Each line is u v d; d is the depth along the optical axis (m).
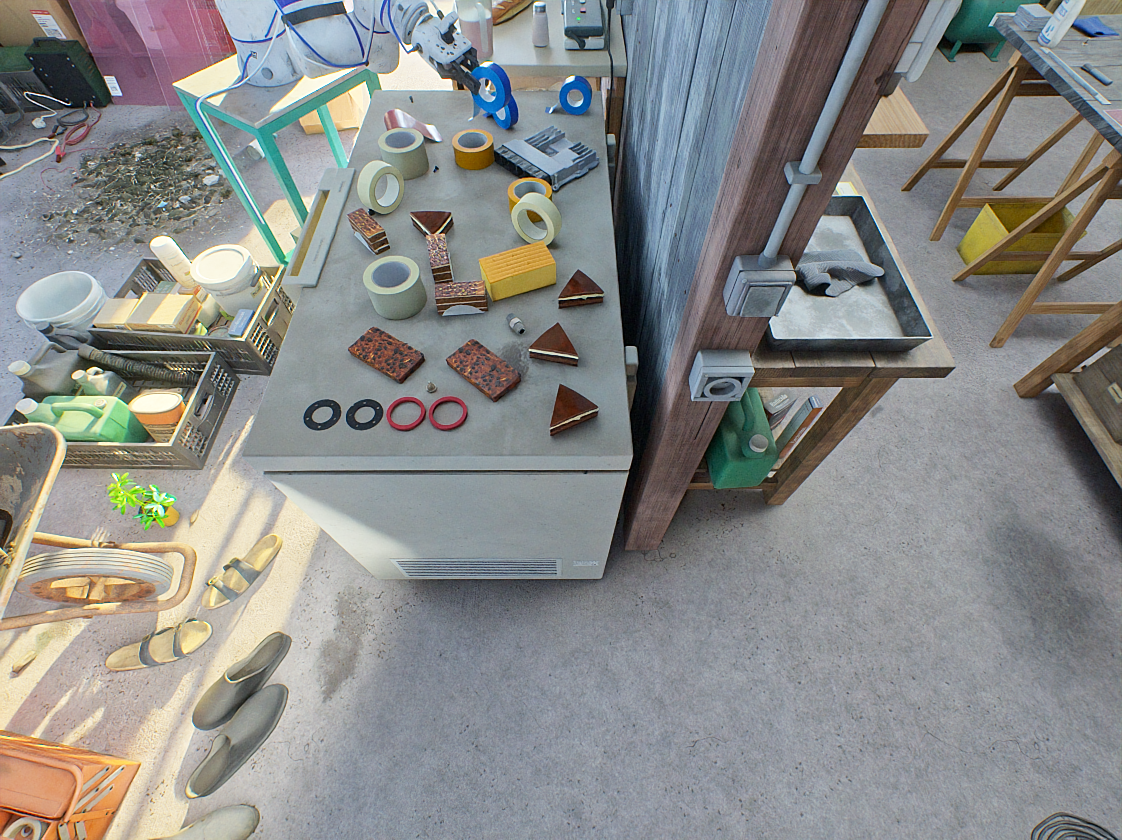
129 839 1.335
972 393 2.077
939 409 2.036
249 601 1.645
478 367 1.037
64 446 1.342
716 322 0.799
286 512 1.803
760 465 1.544
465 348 1.063
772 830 1.346
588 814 1.362
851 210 1.319
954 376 2.122
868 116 0.539
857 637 1.593
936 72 3.448
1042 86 2.121
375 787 1.391
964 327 2.263
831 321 1.139
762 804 1.374
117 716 1.479
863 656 1.565
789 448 1.681
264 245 2.534
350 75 1.656
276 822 1.352
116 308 1.980
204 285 1.947
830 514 1.804
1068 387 1.897
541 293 1.173
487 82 1.208
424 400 1.017
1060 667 1.552
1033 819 1.362
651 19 1.242
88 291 2.152
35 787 1.228
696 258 0.839
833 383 1.242
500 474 1.016
